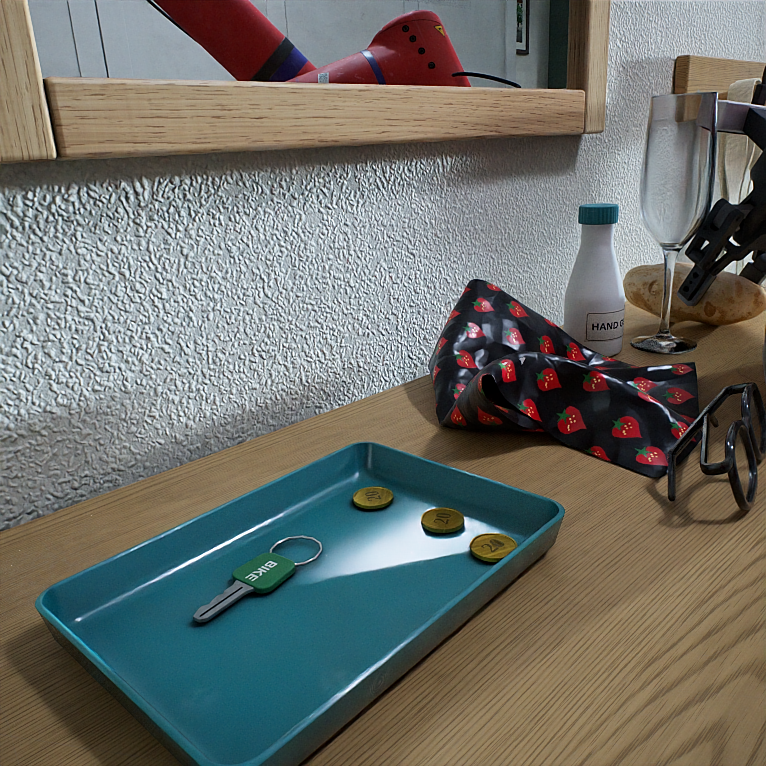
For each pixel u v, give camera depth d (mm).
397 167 546
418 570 318
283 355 506
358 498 380
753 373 556
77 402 409
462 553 330
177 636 283
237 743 230
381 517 366
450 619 265
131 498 407
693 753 220
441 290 612
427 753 225
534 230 690
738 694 242
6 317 373
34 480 401
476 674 257
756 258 685
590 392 445
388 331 577
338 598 302
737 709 235
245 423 495
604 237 591
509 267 674
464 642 274
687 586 300
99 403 418
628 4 725
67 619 290
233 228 457
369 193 532
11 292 372
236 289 468
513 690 249
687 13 814
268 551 340
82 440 416
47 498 408
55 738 239
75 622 291
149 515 386
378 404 535
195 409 465
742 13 914
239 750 227
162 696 252
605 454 422
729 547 327
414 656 253
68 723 245
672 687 246
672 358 604
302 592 307
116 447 431
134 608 303
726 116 616
